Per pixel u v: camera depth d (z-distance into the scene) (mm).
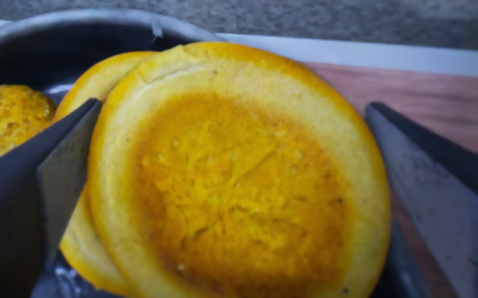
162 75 104
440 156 84
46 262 90
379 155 101
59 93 194
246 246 99
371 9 200
